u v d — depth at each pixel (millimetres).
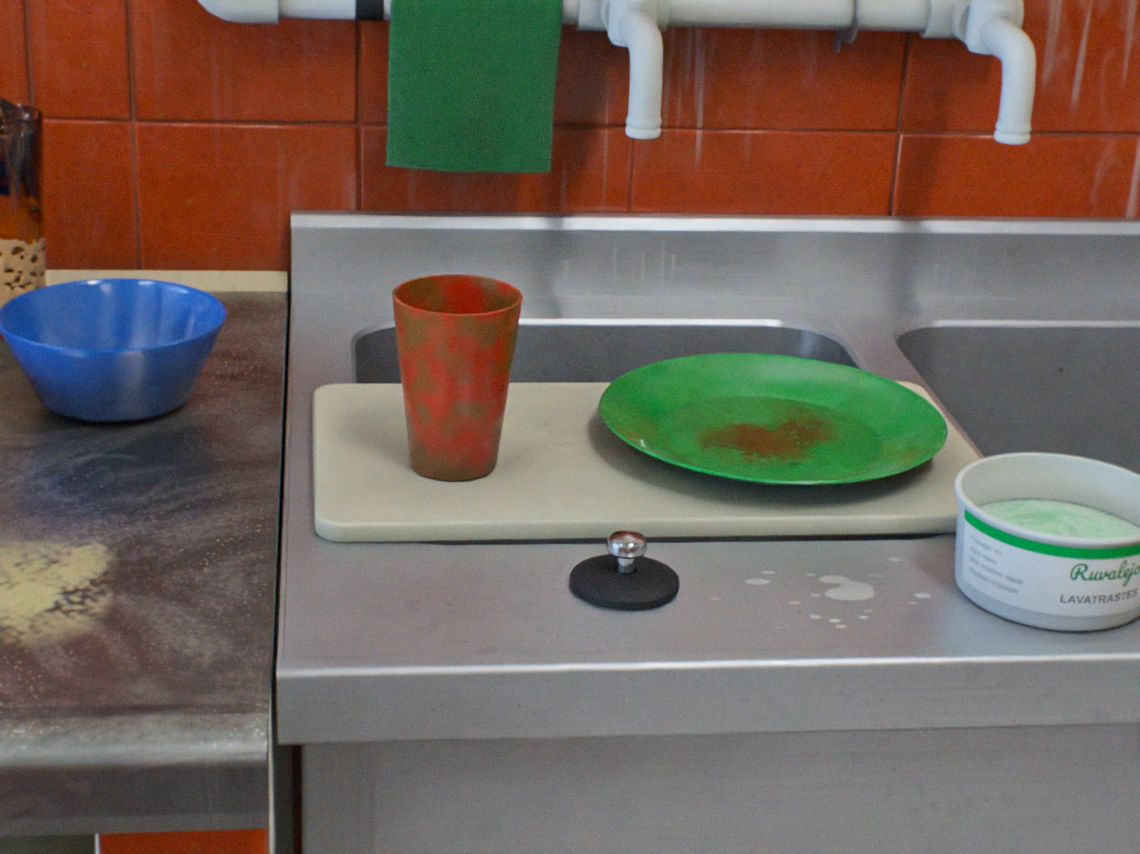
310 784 994
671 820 1029
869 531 1120
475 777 1005
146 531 1086
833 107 1490
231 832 951
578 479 1148
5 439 1196
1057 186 1534
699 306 1489
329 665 946
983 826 1054
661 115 1476
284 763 1292
